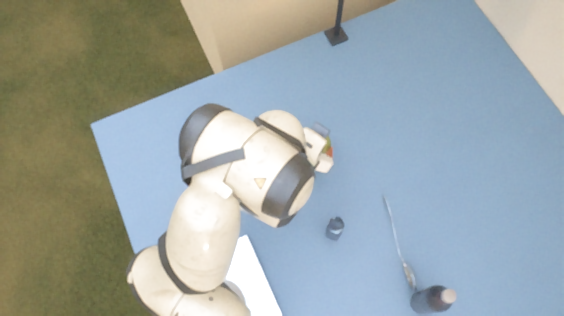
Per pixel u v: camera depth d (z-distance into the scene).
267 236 1.235
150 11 2.427
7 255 1.955
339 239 1.231
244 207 1.032
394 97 1.390
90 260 1.944
